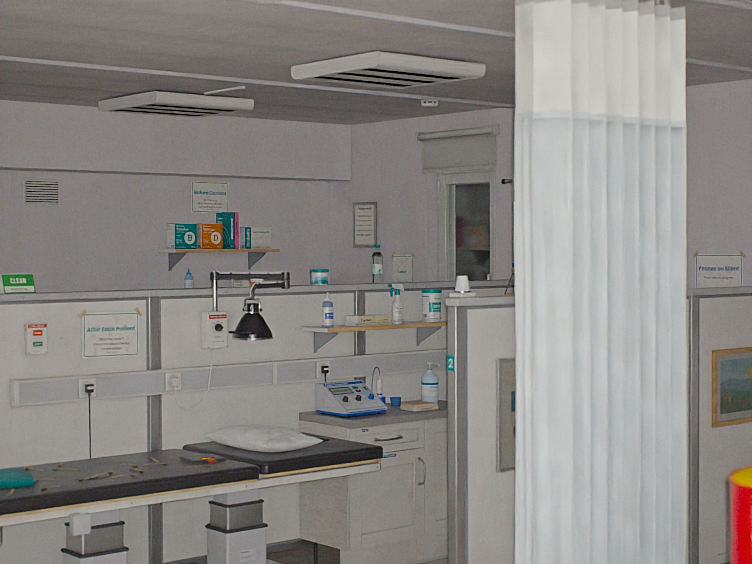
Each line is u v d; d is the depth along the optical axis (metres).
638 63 4.132
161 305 6.274
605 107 4.032
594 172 4.064
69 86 6.875
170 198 8.498
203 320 6.393
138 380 6.142
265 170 8.675
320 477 5.951
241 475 5.635
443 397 7.475
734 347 6.265
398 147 8.769
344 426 6.522
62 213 8.008
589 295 3.990
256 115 8.439
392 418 6.635
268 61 5.993
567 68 3.933
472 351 5.137
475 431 5.154
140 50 5.638
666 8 4.236
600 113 4.042
